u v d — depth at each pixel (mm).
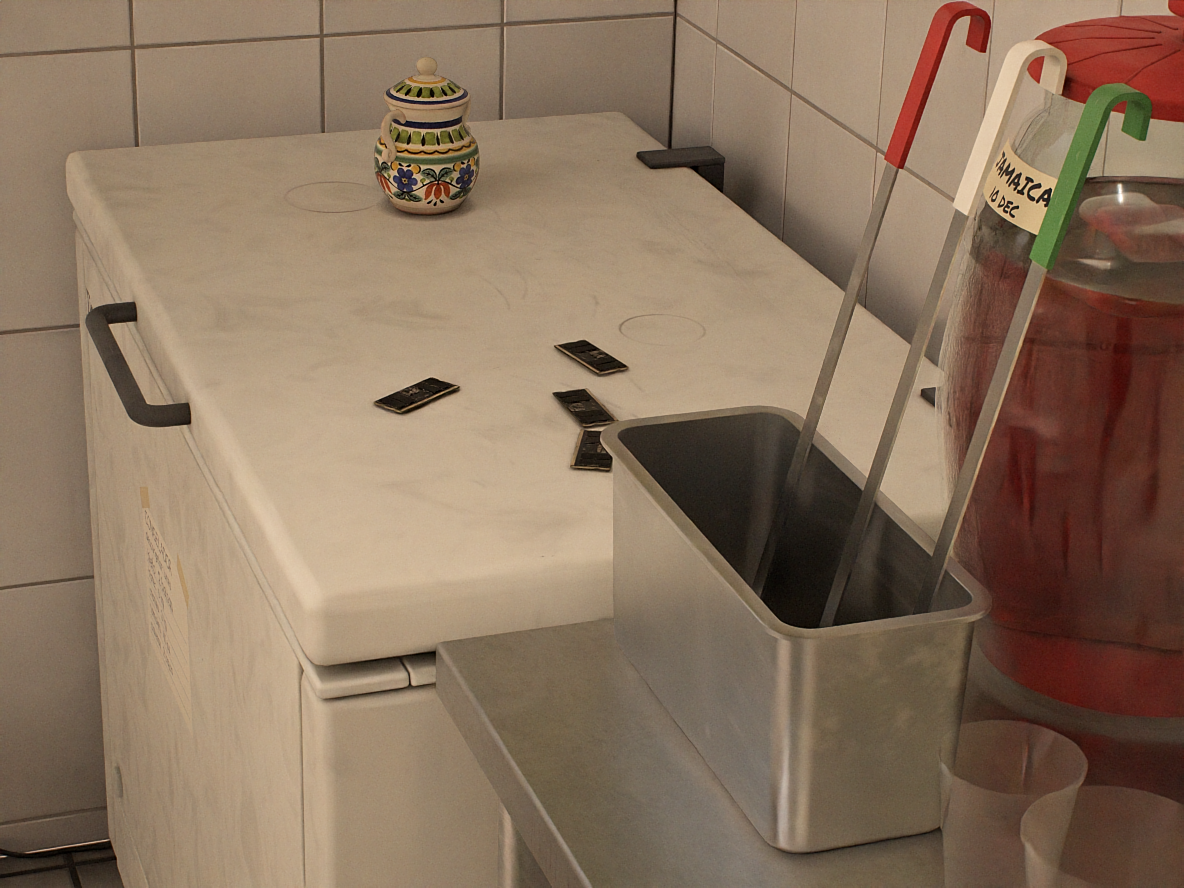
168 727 2415
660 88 2888
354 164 2601
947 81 2260
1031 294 1447
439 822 1824
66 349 2774
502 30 2800
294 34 2723
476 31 2789
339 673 1766
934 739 1482
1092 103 1420
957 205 1529
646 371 2112
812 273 2340
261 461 1927
